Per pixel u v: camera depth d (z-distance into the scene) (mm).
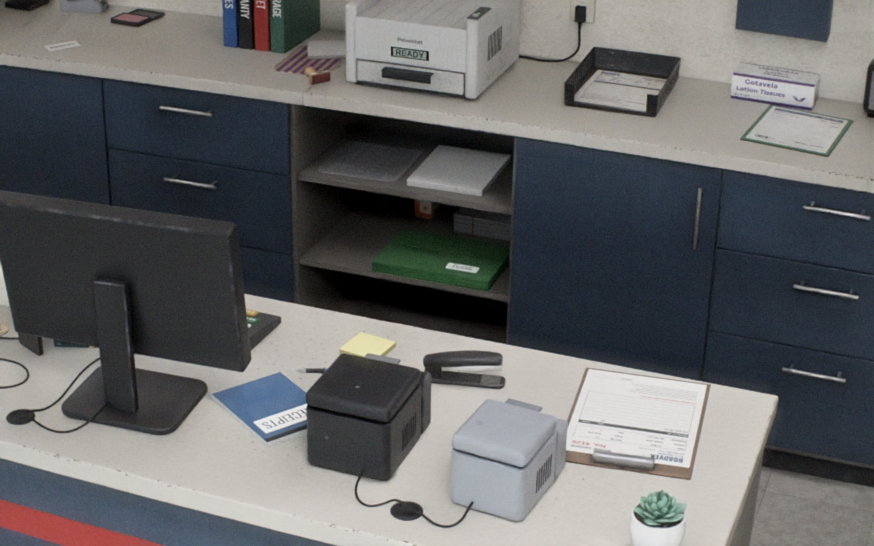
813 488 4159
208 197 4476
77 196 4651
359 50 4203
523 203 4116
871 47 4148
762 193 3857
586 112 4095
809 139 3942
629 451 2560
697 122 4045
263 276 4521
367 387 2469
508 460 2334
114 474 2498
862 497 4117
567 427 2474
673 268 4035
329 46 4524
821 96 4260
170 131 4429
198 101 4352
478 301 4899
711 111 4123
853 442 4049
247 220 4459
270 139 4318
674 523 2293
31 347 2837
